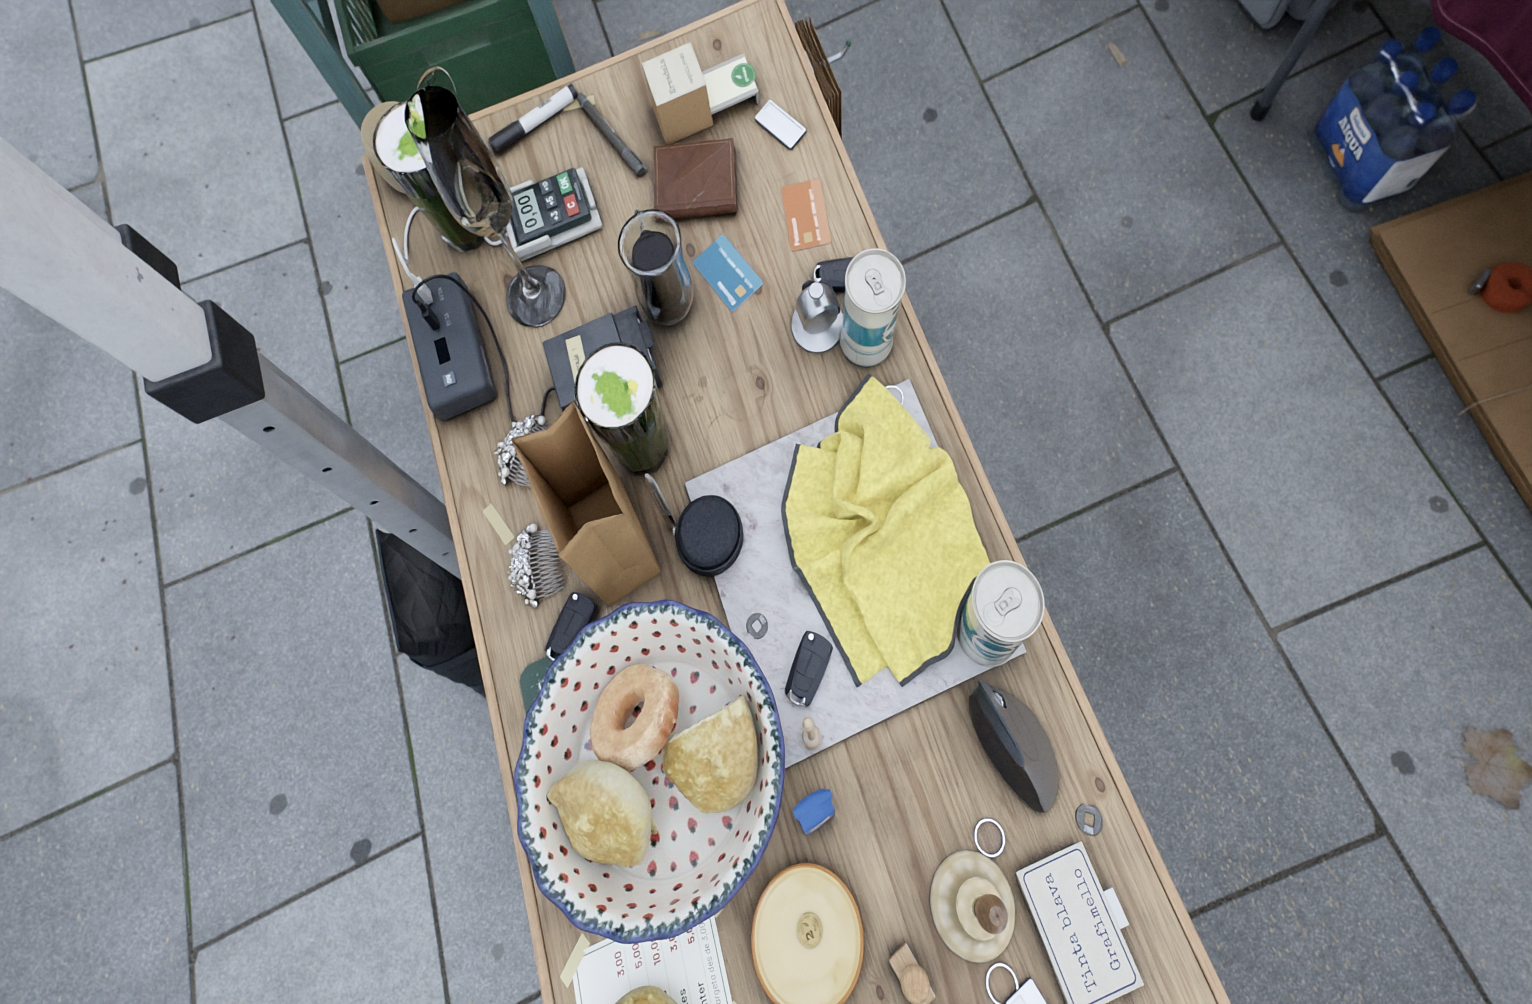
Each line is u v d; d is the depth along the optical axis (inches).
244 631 71.29
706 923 35.05
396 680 69.13
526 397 42.82
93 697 70.67
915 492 38.24
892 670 36.87
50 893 66.64
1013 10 83.88
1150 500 68.65
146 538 74.33
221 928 64.86
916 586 38.01
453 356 41.99
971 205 78.03
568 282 44.63
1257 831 61.34
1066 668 36.91
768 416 41.50
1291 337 71.83
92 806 68.20
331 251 81.66
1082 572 67.34
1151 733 63.57
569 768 36.24
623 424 35.42
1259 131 77.69
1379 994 58.34
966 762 36.08
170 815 67.50
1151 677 64.70
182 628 71.76
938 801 35.72
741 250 44.43
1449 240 71.36
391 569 53.46
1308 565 66.34
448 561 46.28
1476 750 62.00
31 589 73.73
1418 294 70.23
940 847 35.21
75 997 64.46
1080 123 79.57
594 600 39.41
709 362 42.63
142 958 64.78
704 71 46.98
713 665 36.83
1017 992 33.43
